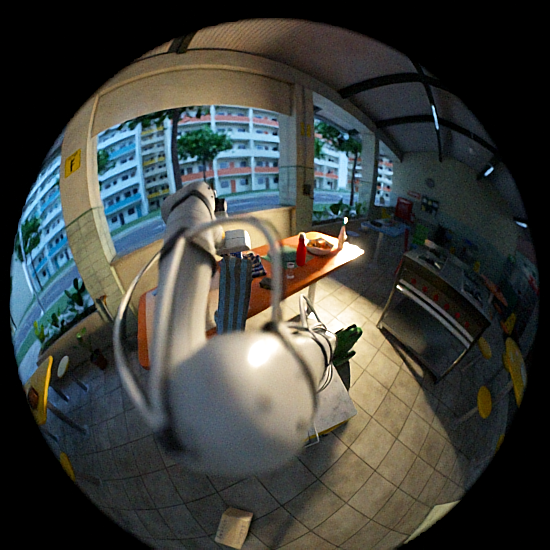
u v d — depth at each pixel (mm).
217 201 429
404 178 4297
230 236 438
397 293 2074
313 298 1672
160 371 68
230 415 51
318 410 562
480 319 517
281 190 2355
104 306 1161
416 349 1207
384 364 1259
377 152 2805
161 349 74
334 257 1206
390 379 1133
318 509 454
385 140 2749
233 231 440
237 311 680
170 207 216
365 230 2975
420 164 3342
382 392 1060
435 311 942
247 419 52
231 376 62
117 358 90
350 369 1272
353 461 695
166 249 141
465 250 3185
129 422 788
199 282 159
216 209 429
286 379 86
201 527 276
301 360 122
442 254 1158
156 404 58
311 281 966
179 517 293
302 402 88
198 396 56
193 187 214
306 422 83
